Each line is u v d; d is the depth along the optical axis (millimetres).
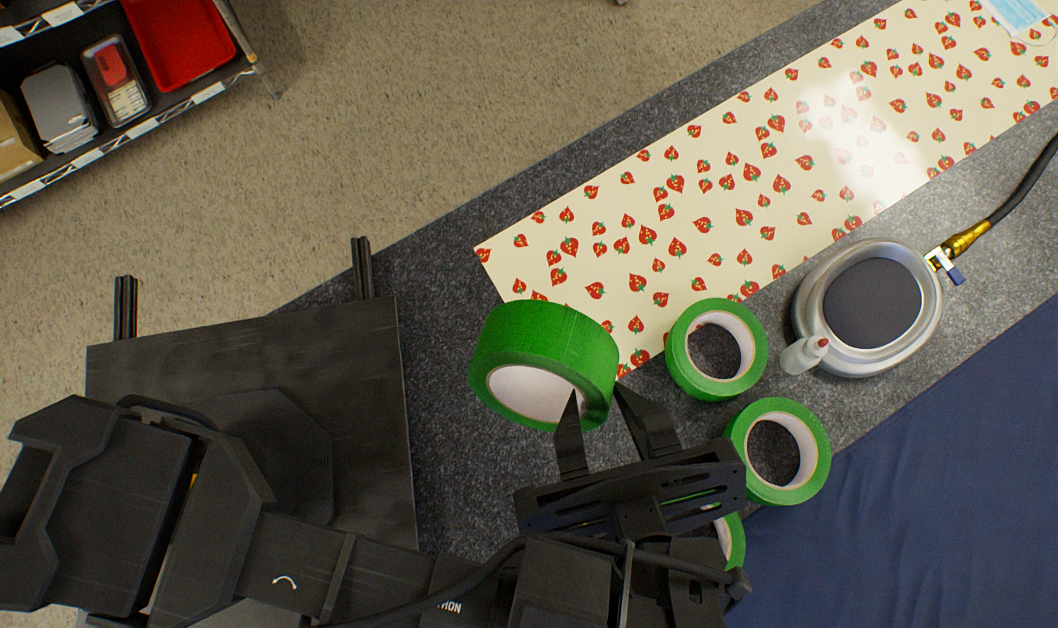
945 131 903
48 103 1761
